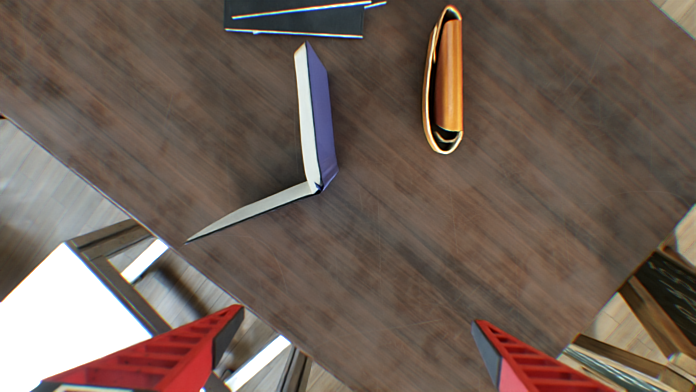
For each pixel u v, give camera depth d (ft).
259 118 2.040
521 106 1.990
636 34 1.939
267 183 2.069
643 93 1.964
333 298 2.113
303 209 2.075
